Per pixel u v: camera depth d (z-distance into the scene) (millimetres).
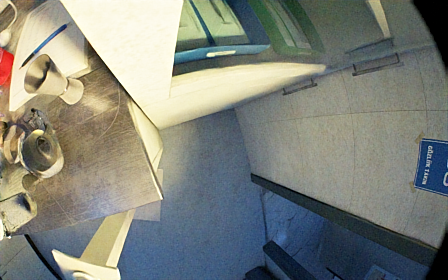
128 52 80
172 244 1156
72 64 143
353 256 973
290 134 672
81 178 175
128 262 1079
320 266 2068
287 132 689
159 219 1099
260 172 1099
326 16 210
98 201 183
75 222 174
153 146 353
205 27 240
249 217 1299
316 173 558
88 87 166
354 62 200
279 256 1143
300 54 287
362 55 164
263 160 1008
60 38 128
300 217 1502
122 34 60
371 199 265
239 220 1277
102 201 184
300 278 773
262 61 276
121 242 513
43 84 83
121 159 187
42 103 146
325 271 2318
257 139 999
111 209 188
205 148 1145
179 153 1106
